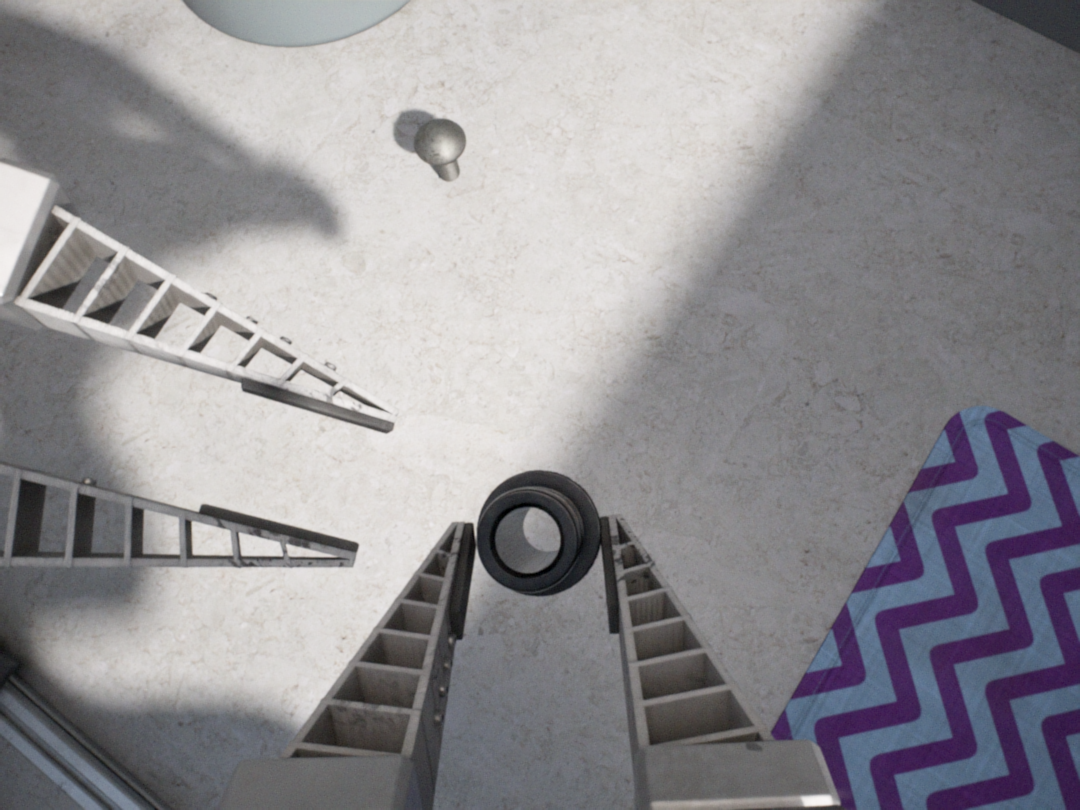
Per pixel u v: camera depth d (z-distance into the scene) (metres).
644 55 0.514
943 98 0.495
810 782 0.101
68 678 0.429
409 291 0.478
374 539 0.441
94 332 0.148
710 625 0.420
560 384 0.459
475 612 0.428
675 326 0.464
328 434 0.458
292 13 0.484
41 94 0.531
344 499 0.447
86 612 0.438
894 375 0.450
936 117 0.492
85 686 0.427
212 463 0.457
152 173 0.509
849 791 0.392
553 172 0.495
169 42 0.536
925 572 0.418
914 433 0.441
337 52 0.526
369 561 0.438
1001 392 0.445
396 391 0.462
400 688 0.132
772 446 0.443
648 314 0.467
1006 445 0.433
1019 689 0.400
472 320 0.472
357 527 0.443
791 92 0.501
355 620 0.430
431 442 0.453
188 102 0.522
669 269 0.474
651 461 0.444
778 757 0.105
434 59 0.521
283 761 0.109
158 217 0.501
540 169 0.496
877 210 0.477
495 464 0.448
